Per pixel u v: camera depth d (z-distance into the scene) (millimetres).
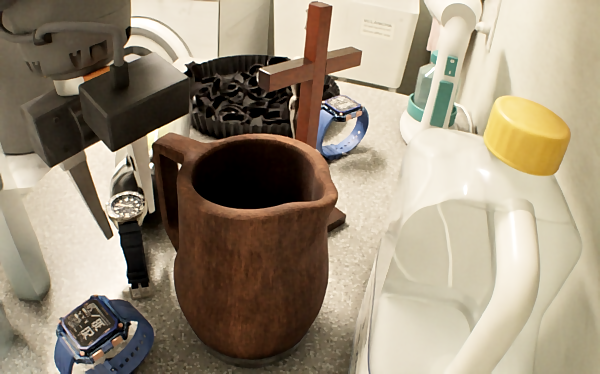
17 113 749
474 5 570
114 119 264
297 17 1714
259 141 354
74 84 324
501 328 197
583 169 331
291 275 313
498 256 208
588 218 307
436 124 651
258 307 317
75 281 437
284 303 322
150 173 437
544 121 208
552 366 302
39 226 493
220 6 1574
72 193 547
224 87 721
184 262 331
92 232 496
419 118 727
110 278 447
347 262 497
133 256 413
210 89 763
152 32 1624
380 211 570
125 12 313
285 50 1823
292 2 1676
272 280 308
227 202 390
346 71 1815
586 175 324
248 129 645
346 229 539
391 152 681
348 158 657
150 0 1592
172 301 434
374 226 547
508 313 193
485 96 787
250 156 363
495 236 220
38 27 245
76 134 335
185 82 293
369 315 311
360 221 552
